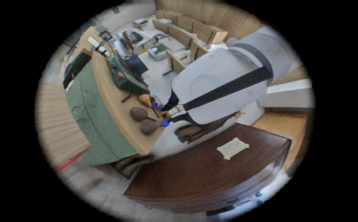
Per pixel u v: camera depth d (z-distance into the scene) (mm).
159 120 481
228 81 55
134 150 201
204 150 586
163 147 778
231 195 174
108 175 341
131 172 564
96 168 305
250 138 385
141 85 379
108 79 216
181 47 660
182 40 590
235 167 264
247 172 186
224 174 261
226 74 54
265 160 169
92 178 201
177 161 606
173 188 295
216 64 57
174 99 125
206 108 77
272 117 499
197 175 349
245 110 690
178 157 668
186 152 695
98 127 203
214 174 297
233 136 535
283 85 296
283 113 379
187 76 83
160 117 547
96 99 194
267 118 559
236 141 454
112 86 223
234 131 587
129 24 607
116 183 327
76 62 148
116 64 241
